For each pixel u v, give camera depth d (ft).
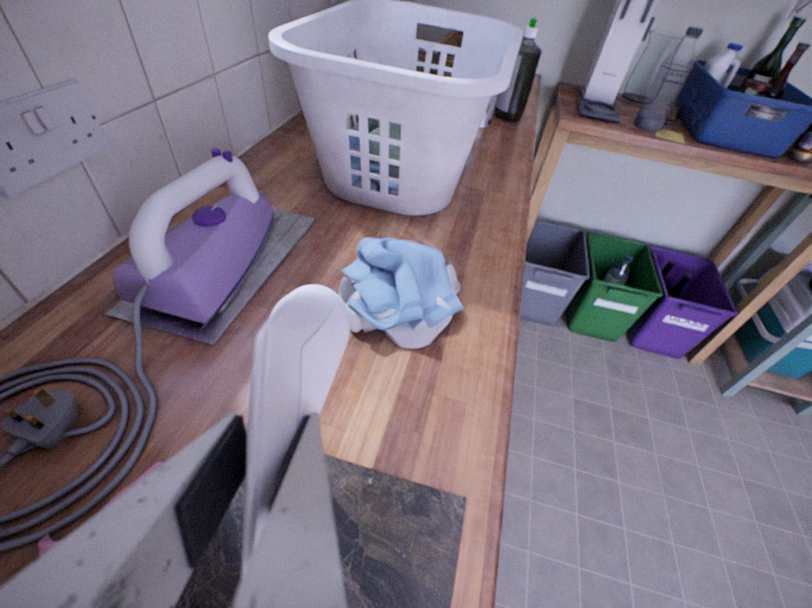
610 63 4.105
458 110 1.846
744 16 4.165
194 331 1.612
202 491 0.289
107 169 1.807
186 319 1.651
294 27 2.035
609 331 5.823
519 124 3.680
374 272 1.782
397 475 1.307
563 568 3.797
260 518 0.303
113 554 0.223
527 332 5.927
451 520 1.224
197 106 2.236
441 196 2.333
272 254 1.998
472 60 2.968
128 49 1.758
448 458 1.367
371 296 1.680
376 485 1.272
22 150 1.436
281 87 3.004
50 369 1.436
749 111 3.761
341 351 0.557
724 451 4.880
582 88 4.867
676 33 4.391
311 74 1.853
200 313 1.554
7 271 1.517
